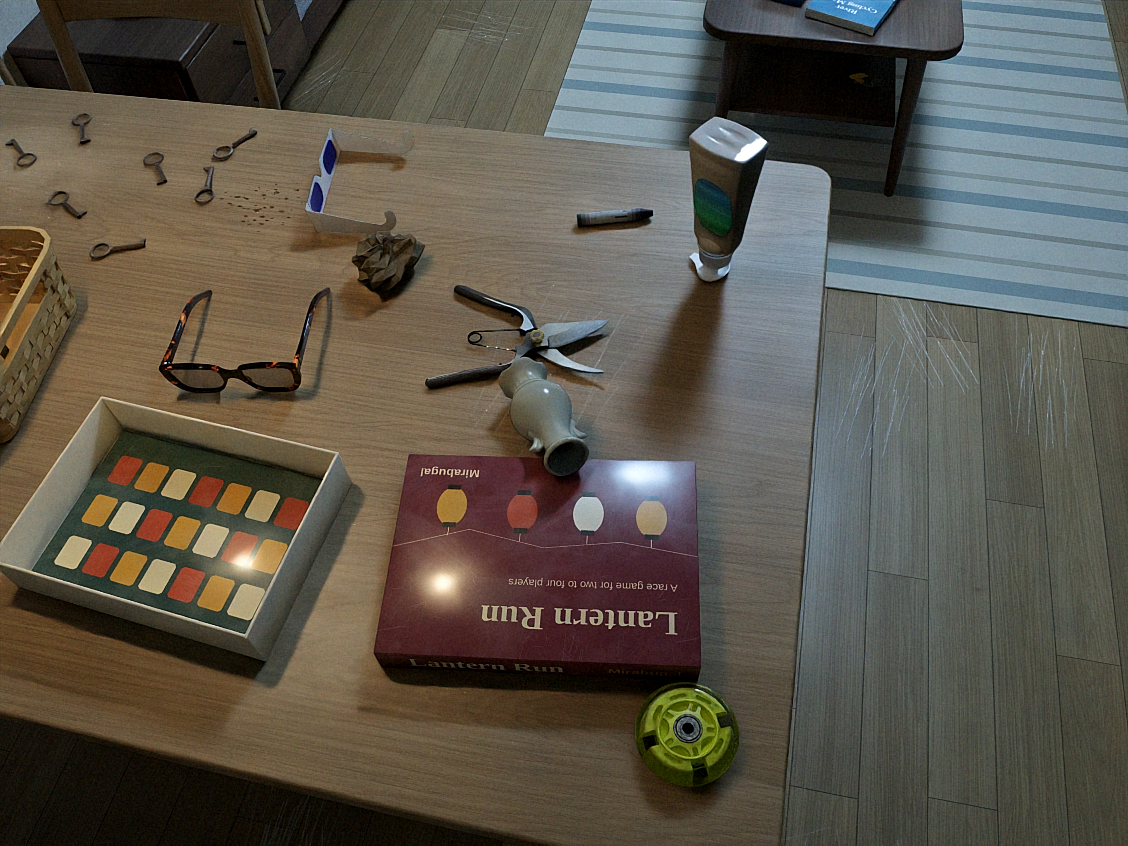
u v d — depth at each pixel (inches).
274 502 33.13
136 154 45.38
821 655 57.96
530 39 97.80
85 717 29.15
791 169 42.50
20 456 35.14
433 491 31.90
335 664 29.83
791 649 29.44
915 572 60.88
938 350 71.42
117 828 53.75
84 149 45.83
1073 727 54.61
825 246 39.60
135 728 28.88
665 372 36.05
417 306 38.63
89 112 47.60
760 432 34.25
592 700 28.80
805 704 56.24
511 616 29.14
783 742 27.78
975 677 56.66
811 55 82.90
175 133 46.18
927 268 76.12
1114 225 78.11
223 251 41.08
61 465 32.61
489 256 40.12
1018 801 52.39
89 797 54.84
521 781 27.48
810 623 59.21
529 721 28.51
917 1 70.36
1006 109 87.56
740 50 73.85
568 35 97.91
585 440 34.40
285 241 41.26
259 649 29.33
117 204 43.28
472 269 39.71
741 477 33.18
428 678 29.44
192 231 41.94
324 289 38.66
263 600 29.00
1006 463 65.33
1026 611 58.95
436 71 95.24
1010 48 93.17
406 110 91.69
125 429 35.50
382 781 27.65
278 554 31.91
